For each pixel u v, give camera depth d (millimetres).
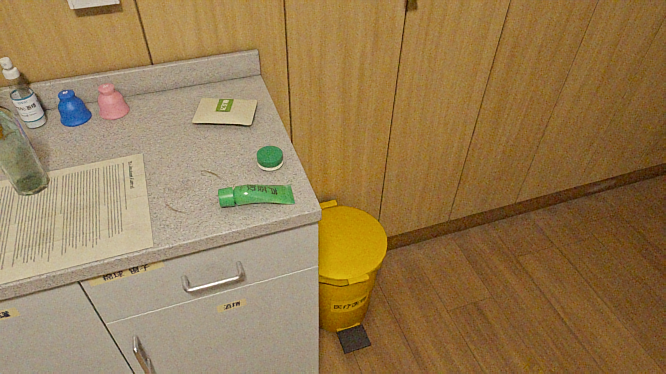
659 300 1688
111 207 809
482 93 1430
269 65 1130
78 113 960
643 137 1898
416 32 1206
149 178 863
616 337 1583
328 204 1486
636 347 1559
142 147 925
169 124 978
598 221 1951
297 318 1060
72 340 853
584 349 1551
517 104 1516
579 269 1778
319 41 1131
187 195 834
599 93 1617
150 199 826
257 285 928
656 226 1937
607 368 1506
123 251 744
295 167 891
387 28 1170
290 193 840
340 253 1343
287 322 1058
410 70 1281
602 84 1590
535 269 1775
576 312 1648
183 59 1050
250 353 1095
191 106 1024
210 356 1046
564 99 1577
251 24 1048
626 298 1691
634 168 2041
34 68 959
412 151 1500
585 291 1709
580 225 1934
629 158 1971
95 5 891
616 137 1833
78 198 823
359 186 1528
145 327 899
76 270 723
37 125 958
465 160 1624
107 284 787
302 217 814
